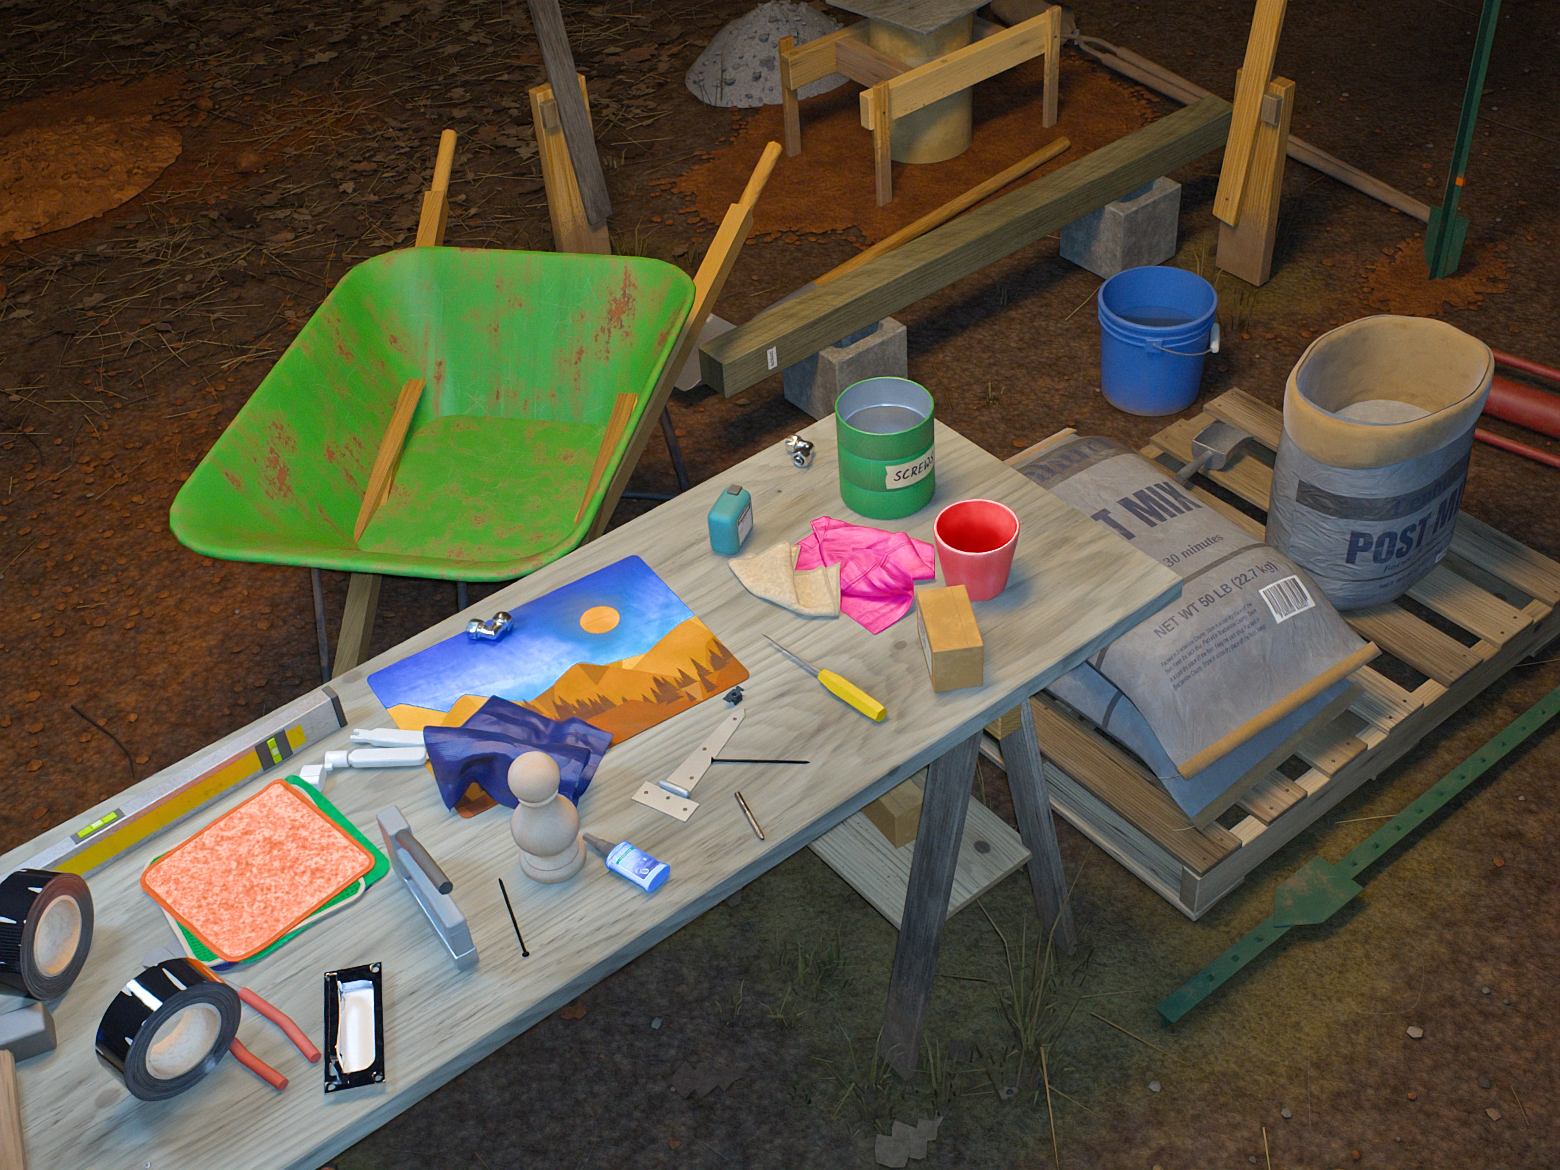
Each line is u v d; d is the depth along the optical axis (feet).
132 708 10.853
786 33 16.288
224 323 14.074
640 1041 8.824
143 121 16.685
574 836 6.346
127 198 15.695
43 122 16.947
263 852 6.590
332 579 11.641
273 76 17.398
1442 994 8.727
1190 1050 8.572
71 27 18.535
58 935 6.254
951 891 8.325
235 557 8.574
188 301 14.362
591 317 10.629
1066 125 15.537
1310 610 9.230
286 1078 5.853
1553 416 11.711
